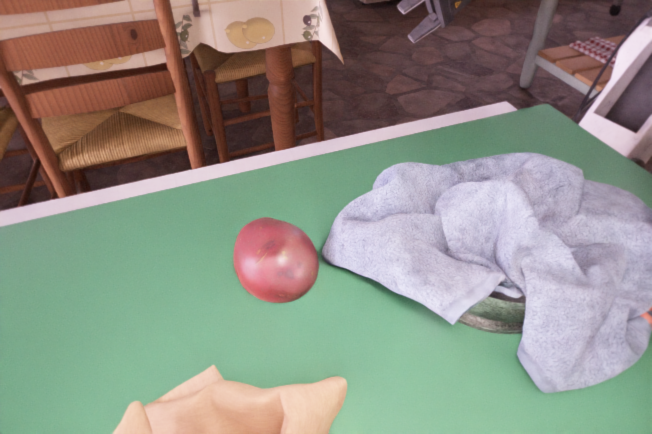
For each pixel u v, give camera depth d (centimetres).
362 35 281.4
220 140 159.6
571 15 301.5
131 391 38.1
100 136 118.9
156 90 107.5
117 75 196.9
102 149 115.5
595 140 64.0
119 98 104.7
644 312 38.6
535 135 65.1
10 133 124.9
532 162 45.9
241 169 60.5
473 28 287.3
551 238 36.4
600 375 36.3
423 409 36.8
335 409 32.8
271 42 119.3
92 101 103.0
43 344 41.4
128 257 49.0
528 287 35.3
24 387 38.5
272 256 40.2
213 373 35.7
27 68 94.1
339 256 40.8
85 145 116.2
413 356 40.2
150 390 38.2
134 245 50.2
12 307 44.4
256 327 42.5
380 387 38.2
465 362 39.8
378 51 264.5
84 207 55.3
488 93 227.7
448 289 34.5
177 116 125.8
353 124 207.9
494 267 37.2
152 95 107.7
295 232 41.8
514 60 254.2
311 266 41.2
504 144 63.5
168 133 120.1
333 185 57.4
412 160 61.0
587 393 37.6
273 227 42.0
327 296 45.0
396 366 39.5
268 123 209.2
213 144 197.4
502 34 280.1
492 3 319.2
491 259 40.4
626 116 86.7
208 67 148.2
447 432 35.5
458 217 39.2
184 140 120.8
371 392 37.9
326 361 39.9
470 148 62.9
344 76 242.4
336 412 33.3
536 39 215.1
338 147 63.9
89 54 95.5
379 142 64.2
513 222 37.3
